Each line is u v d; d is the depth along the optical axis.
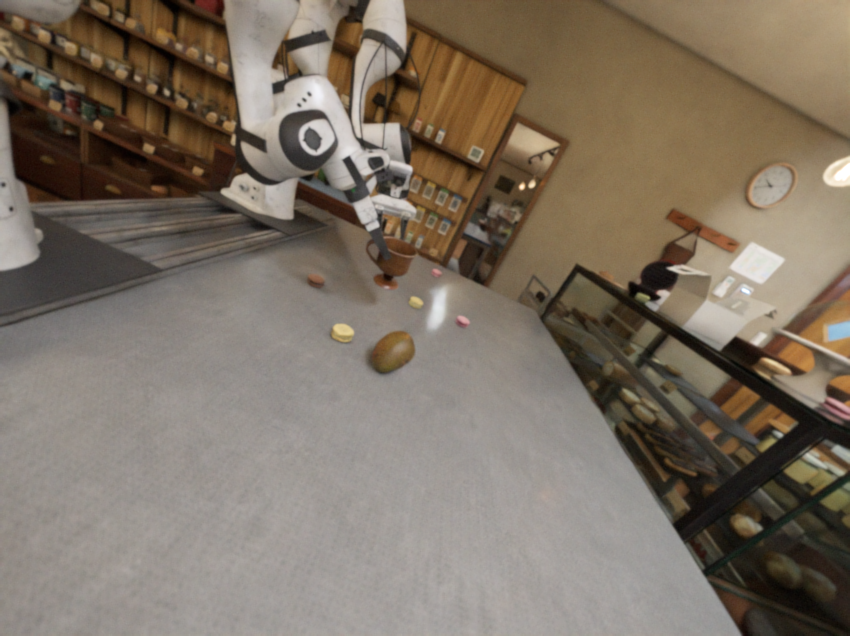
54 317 0.410
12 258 0.400
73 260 0.461
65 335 0.394
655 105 2.036
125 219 0.692
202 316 0.529
